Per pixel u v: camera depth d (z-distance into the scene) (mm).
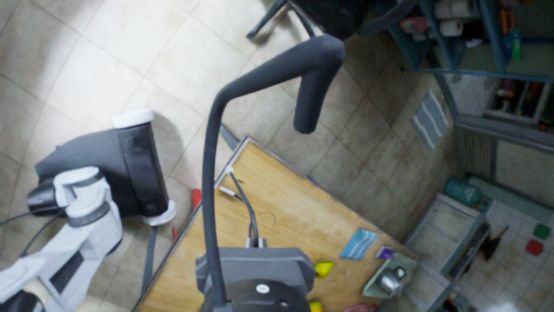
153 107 1067
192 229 548
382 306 2174
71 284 417
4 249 918
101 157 897
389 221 2152
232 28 1072
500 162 1770
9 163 830
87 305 1259
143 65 980
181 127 1155
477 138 1879
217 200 547
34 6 666
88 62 869
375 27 727
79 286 416
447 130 2074
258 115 1289
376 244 880
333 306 945
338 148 1576
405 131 1797
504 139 1565
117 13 844
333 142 1544
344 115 1503
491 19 701
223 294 95
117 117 862
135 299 1392
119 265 1266
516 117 1932
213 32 1047
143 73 993
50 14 714
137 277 1341
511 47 769
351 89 1455
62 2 718
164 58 1006
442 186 2408
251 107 1258
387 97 1596
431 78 1728
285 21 1152
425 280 1978
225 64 1127
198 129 1194
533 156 1366
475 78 2035
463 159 2268
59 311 363
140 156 948
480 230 1839
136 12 877
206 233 98
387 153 1792
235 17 1056
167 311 610
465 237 1856
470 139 1979
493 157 1816
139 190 994
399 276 1021
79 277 442
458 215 2057
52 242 434
